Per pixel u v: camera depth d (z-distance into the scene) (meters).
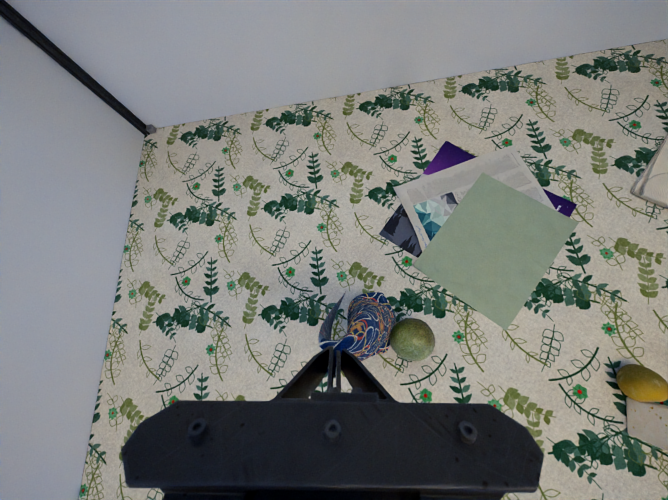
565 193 0.507
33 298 0.449
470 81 0.610
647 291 0.442
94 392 0.533
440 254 0.508
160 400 0.515
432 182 0.554
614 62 0.568
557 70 0.583
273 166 0.628
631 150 0.510
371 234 0.544
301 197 0.593
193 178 0.655
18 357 0.423
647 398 0.368
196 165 0.665
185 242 0.607
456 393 0.443
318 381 0.138
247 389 0.496
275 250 0.567
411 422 0.068
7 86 0.441
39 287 0.459
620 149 0.514
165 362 0.535
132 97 0.625
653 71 0.548
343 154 0.608
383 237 0.538
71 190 0.525
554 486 0.391
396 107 0.621
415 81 0.628
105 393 0.536
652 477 0.378
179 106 0.657
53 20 0.466
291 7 0.468
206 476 0.057
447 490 0.056
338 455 0.061
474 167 0.547
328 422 0.066
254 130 0.668
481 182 0.536
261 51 0.539
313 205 0.583
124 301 0.588
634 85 0.546
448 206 0.532
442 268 0.501
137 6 0.453
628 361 0.419
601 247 0.471
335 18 0.489
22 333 0.431
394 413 0.071
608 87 0.554
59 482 0.462
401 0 0.467
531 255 0.484
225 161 0.655
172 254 0.603
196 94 0.627
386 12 0.484
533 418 0.418
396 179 0.570
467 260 0.498
